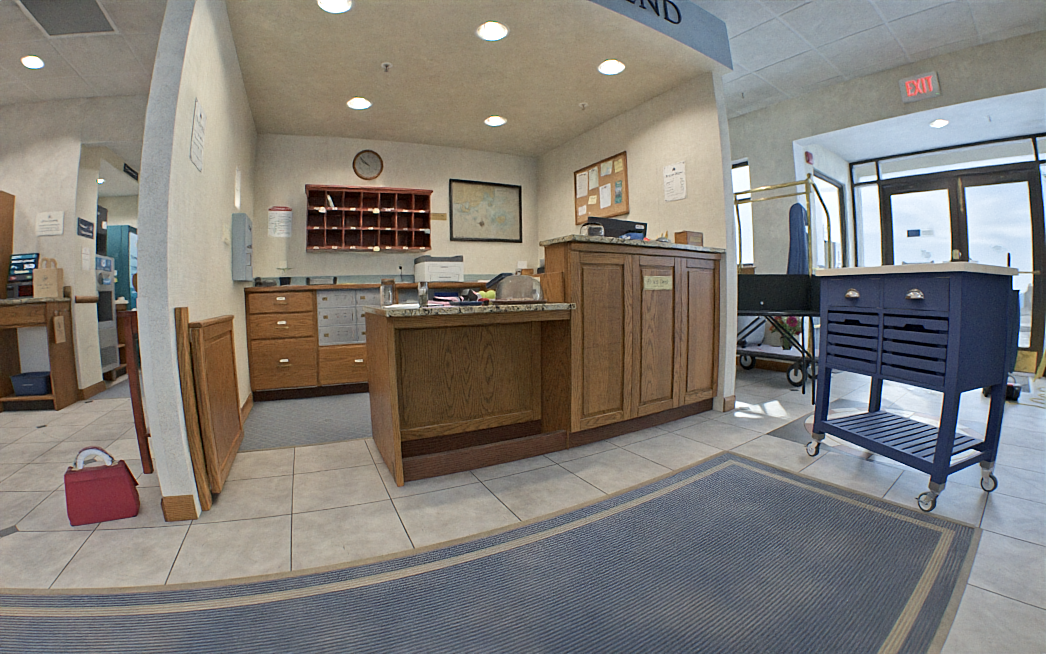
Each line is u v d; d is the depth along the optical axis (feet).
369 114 10.568
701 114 8.561
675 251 7.781
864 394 8.843
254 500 4.849
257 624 2.701
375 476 5.905
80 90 7.756
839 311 5.551
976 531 2.866
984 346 3.333
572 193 13.357
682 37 7.174
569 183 13.469
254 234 11.074
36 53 5.620
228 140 6.984
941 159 13.337
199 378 4.528
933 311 3.601
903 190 11.960
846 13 6.532
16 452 4.851
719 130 8.208
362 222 12.521
